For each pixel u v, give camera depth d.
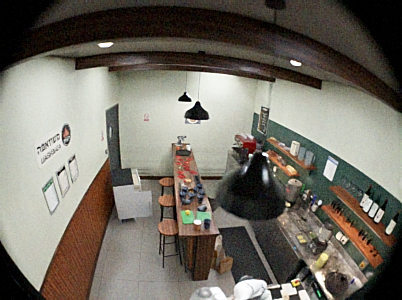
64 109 1.779
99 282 2.237
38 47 0.569
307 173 2.858
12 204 0.907
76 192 2.188
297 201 3.072
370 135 1.564
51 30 0.551
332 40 0.650
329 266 1.725
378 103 1.373
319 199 2.521
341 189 2.006
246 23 0.695
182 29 0.682
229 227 3.756
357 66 0.821
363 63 0.760
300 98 2.959
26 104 1.059
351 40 0.534
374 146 1.510
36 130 1.268
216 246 2.990
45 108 1.377
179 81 4.389
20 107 0.983
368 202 1.459
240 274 2.675
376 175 1.477
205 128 4.961
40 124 1.325
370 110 1.519
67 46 0.615
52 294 1.126
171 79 4.342
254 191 0.635
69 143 1.985
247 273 2.689
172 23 0.664
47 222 1.407
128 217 3.533
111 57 1.895
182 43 1.503
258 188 0.638
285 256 2.355
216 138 5.112
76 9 0.489
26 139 1.122
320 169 2.537
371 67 0.746
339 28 0.479
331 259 1.824
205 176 5.506
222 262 2.694
